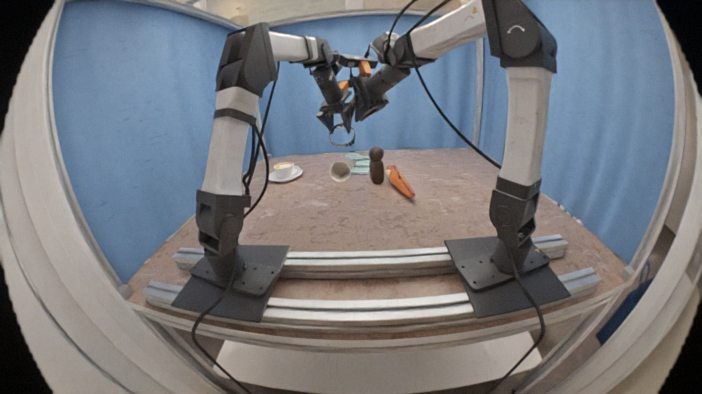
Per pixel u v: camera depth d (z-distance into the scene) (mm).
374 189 821
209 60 769
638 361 158
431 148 1279
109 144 375
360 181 896
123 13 304
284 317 321
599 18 275
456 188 786
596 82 381
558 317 330
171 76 568
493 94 990
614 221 376
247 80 321
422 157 1138
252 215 704
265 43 331
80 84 248
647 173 263
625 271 289
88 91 279
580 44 393
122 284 367
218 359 694
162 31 478
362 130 1252
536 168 271
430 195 750
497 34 224
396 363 696
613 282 299
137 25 371
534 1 513
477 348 696
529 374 577
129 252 434
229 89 325
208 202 328
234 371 658
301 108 1207
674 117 143
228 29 855
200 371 541
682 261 111
